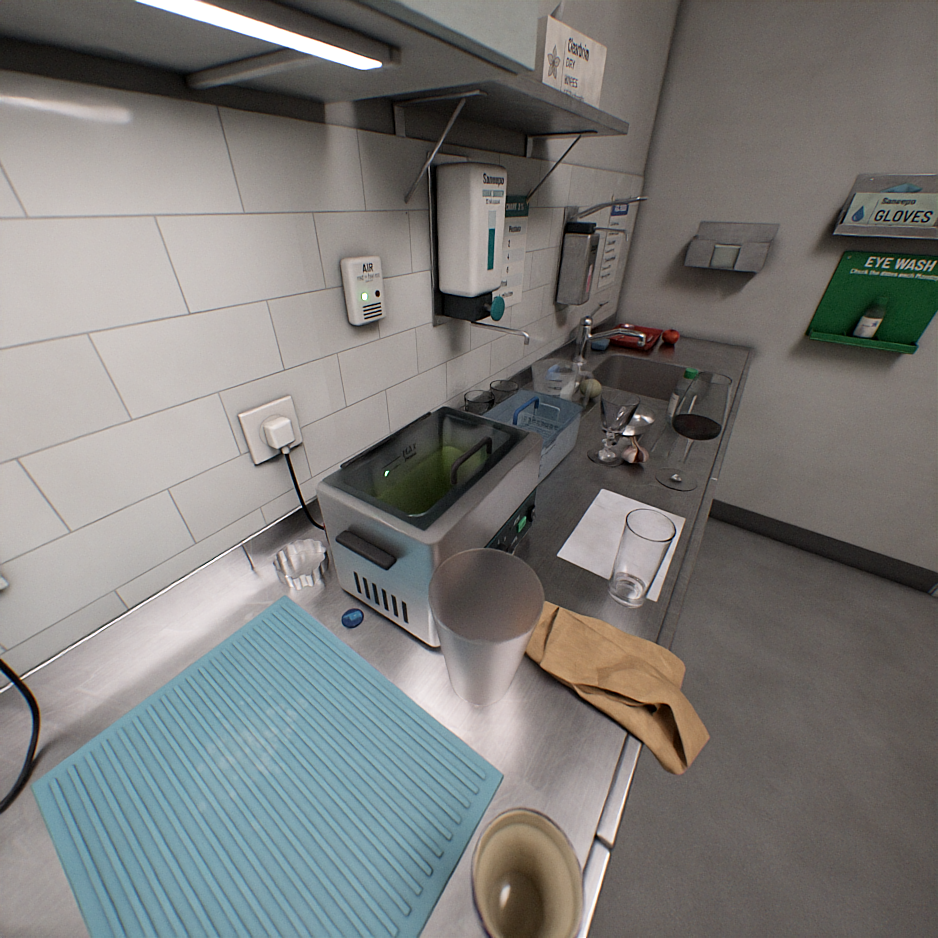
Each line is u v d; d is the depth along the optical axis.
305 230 0.556
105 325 0.416
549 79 0.679
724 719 1.314
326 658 0.533
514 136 0.877
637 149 1.501
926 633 1.587
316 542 0.686
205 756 0.438
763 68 1.344
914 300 1.382
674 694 0.477
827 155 1.351
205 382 0.514
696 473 0.915
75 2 0.253
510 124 0.781
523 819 0.319
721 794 1.148
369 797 0.412
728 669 1.454
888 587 1.775
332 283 0.618
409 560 0.468
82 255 0.385
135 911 0.343
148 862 0.368
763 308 1.631
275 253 0.533
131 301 0.427
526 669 0.529
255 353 0.555
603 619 0.594
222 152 0.450
